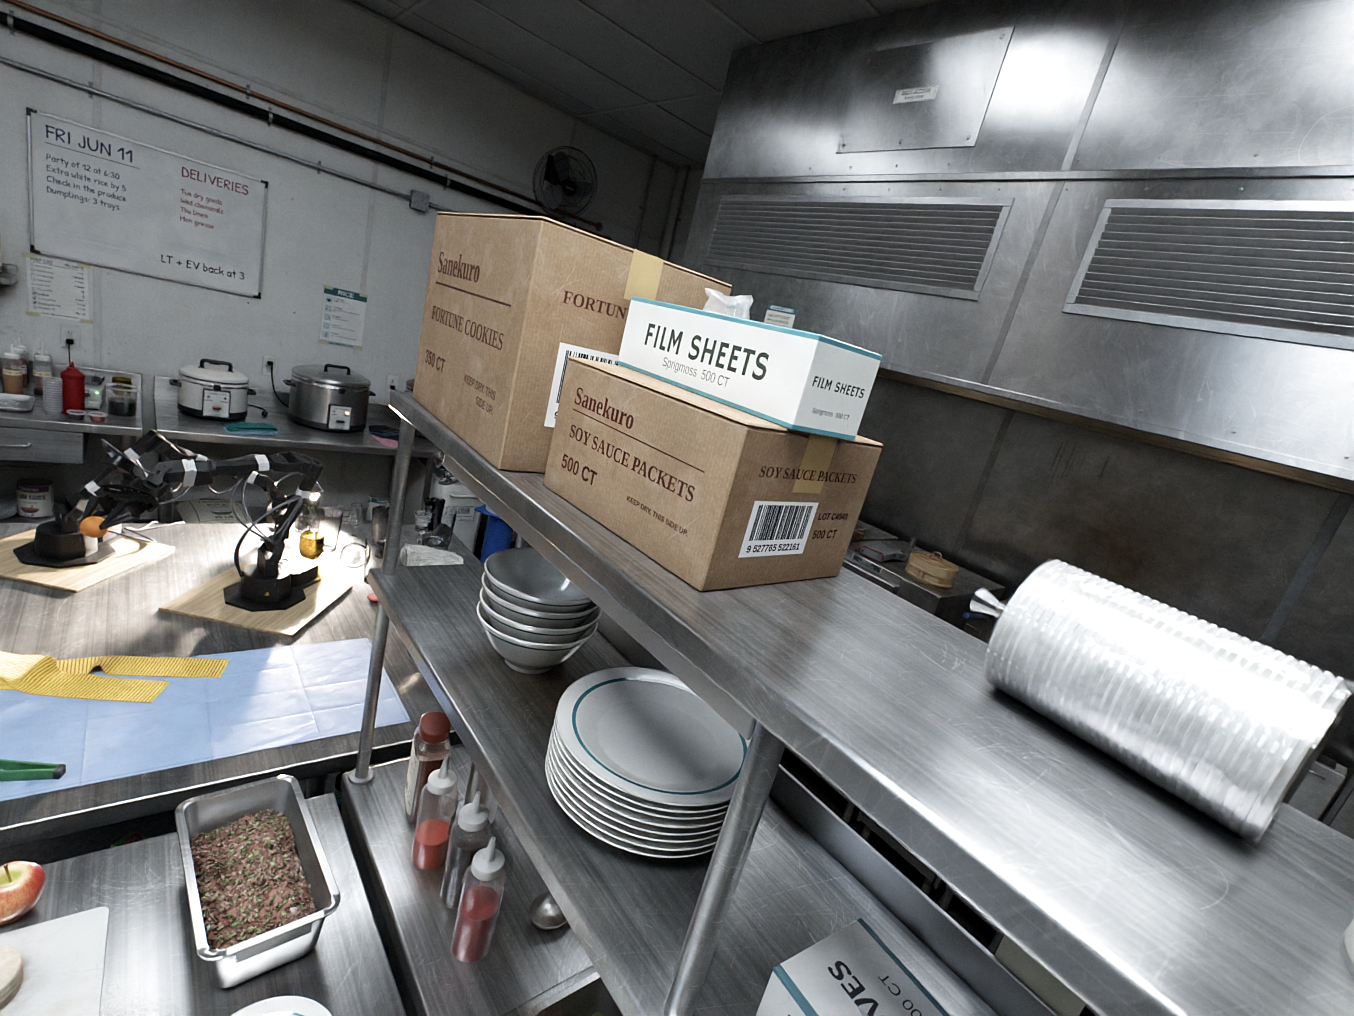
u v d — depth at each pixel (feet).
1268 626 7.753
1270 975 0.989
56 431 9.011
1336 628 7.321
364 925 3.374
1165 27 5.280
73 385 9.209
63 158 9.731
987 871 1.073
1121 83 5.512
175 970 2.952
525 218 2.444
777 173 8.462
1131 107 5.454
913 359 6.957
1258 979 0.974
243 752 4.422
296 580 6.546
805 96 8.120
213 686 4.960
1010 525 10.050
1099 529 9.125
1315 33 4.606
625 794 2.200
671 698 2.874
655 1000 1.834
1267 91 4.799
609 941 1.971
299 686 5.214
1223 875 1.209
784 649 1.664
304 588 6.615
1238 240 4.891
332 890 3.168
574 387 2.375
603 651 3.666
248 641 5.605
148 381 11.341
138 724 4.418
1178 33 5.213
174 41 10.029
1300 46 4.665
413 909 3.527
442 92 12.514
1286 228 4.705
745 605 1.886
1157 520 8.610
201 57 10.272
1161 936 1.009
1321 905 1.199
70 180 9.858
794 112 8.254
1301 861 1.329
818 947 1.905
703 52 9.501
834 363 1.859
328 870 3.263
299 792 3.672
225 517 11.353
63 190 9.851
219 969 2.837
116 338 10.872
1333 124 4.532
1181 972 0.947
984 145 6.398
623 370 2.391
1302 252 4.618
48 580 5.644
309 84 11.228
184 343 11.459
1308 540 7.503
